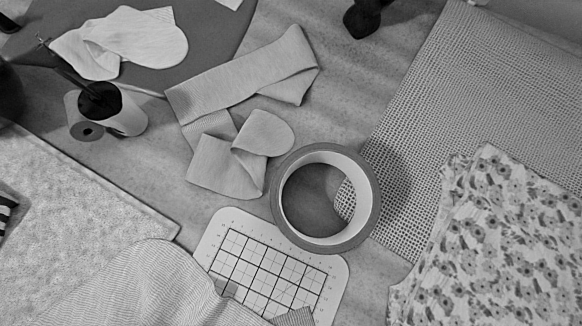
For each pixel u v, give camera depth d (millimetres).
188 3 373
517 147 342
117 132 314
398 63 364
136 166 322
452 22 360
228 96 343
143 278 284
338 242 252
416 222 319
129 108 286
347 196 322
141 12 360
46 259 293
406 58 366
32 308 282
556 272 301
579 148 341
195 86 344
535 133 349
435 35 376
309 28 372
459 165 329
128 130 307
